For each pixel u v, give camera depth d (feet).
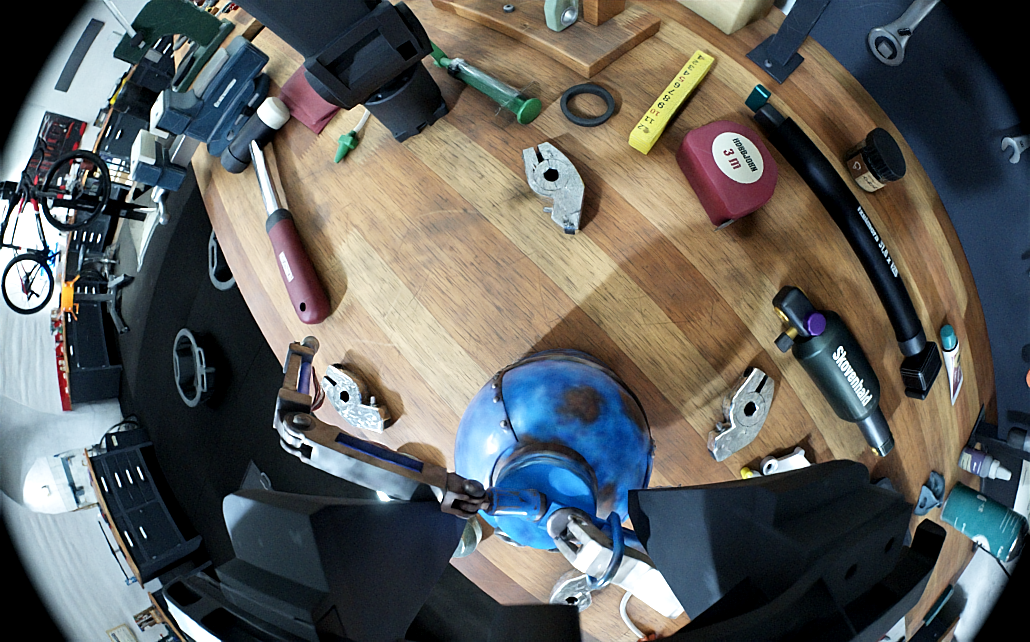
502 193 0.804
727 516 0.173
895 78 0.271
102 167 2.345
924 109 0.241
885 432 0.515
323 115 0.860
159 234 5.239
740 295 0.710
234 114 0.908
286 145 0.941
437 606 3.961
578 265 0.779
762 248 0.693
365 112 0.858
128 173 5.752
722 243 0.713
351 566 0.171
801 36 0.453
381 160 0.864
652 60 0.714
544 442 0.417
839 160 0.616
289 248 0.833
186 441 5.098
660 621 0.757
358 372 0.892
